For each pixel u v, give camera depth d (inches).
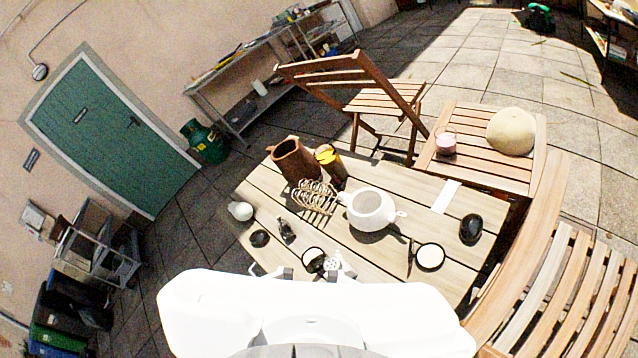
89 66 54.77
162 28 67.77
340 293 5.89
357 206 25.52
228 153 98.13
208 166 101.06
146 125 80.83
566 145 33.69
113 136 72.18
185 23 73.04
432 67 75.46
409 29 113.17
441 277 17.23
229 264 56.99
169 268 67.17
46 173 53.22
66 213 63.48
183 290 4.77
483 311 11.15
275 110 106.70
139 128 79.13
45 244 55.92
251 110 93.29
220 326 3.73
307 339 3.99
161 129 85.77
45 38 32.89
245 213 30.71
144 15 59.68
